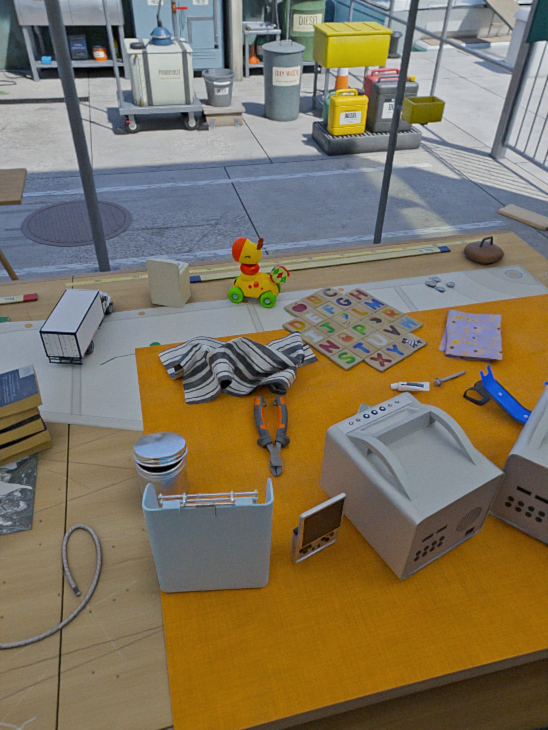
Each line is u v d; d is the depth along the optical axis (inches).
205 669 31.04
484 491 33.88
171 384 48.67
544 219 145.88
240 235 138.41
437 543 34.55
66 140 186.20
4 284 60.45
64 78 97.41
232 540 30.93
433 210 151.31
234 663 31.30
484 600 34.39
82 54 243.91
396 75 175.89
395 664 31.45
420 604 34.08
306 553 35.90
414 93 177.48
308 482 40.86
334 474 37.09
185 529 29.98
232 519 29.70
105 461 42.11
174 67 183.47
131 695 30.10
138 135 191.84
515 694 52.28
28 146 180.99
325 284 61.83
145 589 34.53
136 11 228.41
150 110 187.67
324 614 33.47
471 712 51.05
